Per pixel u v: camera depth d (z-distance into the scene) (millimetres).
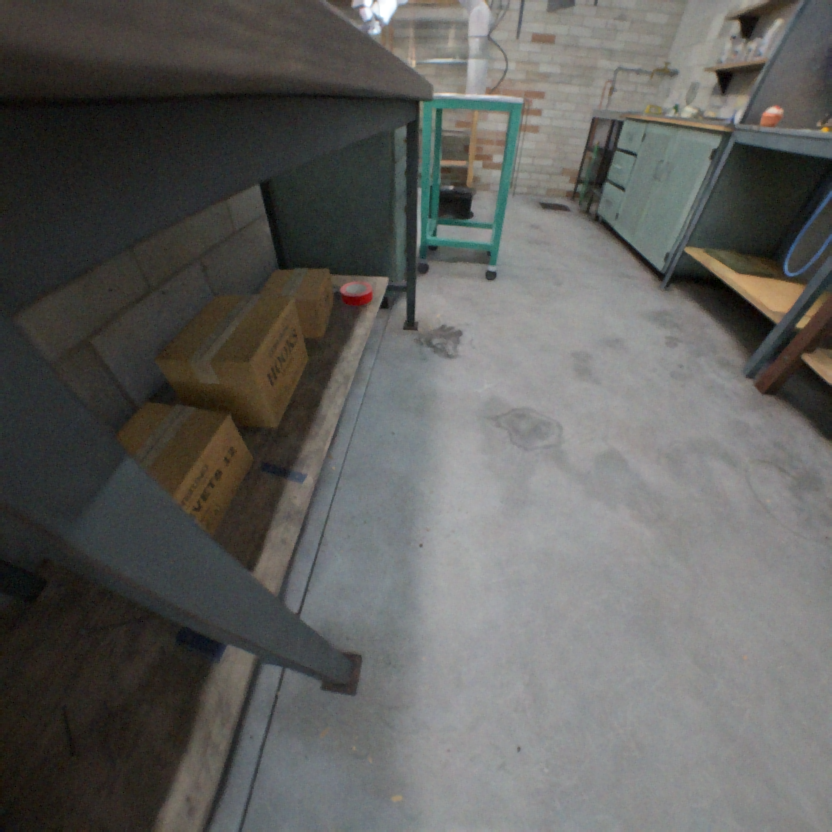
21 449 81
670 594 703
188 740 373
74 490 98
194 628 201
